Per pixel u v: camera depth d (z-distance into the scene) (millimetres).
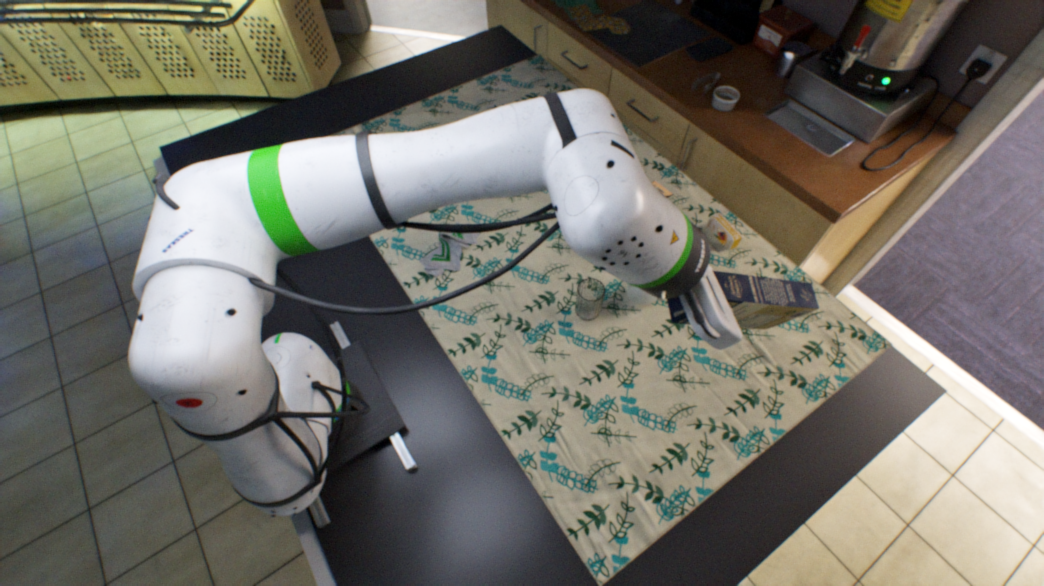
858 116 1509
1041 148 2857
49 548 1731
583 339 1181
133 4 2305
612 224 459
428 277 1281
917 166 1600
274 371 565
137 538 1748
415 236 1356
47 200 2646
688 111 1629
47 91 2890
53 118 3022
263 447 594
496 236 1356
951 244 2469
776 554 1717
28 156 2836
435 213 1403
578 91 552
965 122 1529
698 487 996
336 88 1725
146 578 1681
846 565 1698
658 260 515
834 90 1528
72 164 2799
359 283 1272
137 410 2006
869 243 1993
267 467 636
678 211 531
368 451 1037
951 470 1871
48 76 2821
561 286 1265
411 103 1678
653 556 929
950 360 2121
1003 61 1394
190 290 456
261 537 1749
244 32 2627
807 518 965
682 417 1075
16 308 2274
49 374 2093
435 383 1121
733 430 1060
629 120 1941
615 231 462
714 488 995
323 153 523
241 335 467
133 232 2522
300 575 1685
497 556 930
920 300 2288
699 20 1912
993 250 2448
